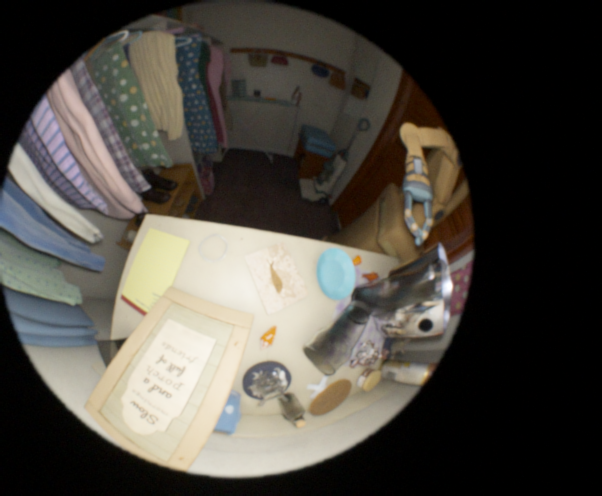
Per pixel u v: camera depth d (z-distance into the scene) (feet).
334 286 0.797
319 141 3.375
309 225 4.243
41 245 0.208
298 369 0.571
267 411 0.406
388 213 1.024
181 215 3.413
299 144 5.092
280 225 4.255
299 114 3.864
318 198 4.547
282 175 5.302
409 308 0.276
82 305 1.043
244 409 0.430
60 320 0.295
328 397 0.291
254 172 5.368
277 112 4.085
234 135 5.618
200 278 0.872
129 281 0.830
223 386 0.337
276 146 5.735
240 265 0.906
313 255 0.918
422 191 0.221
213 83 1.815
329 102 2.787
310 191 4.545
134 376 0.280
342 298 0.703
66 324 0.338
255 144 5.903
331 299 0.770
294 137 4.999
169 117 1.299
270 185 5.022
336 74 1.376
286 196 4.779
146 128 1.039
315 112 3.497
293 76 2.322
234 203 4.653
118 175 0.782
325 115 3.423
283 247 0.919
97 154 0.511
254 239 0.984
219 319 0.640
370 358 0.373
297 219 4.346
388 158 1.537
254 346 0.676
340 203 4.012
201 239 0.992
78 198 0.774
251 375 0.531
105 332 0.897
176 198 3.475
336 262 0.871
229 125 3.573
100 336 0.755
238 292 0.831
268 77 2.649
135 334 0.475
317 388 0.443
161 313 0.625
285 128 4.710
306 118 3.922
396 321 0.353
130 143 1.218
